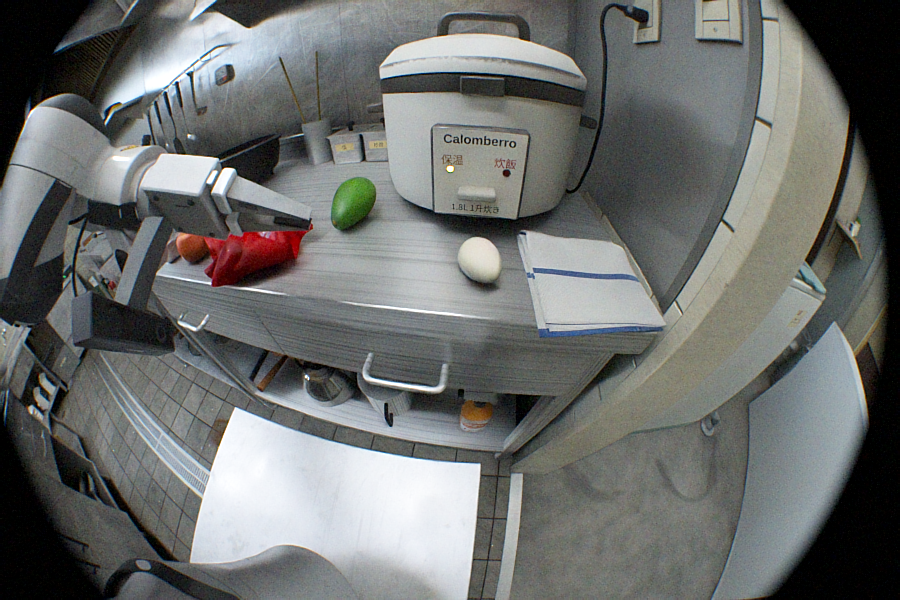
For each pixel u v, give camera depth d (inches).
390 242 12.43
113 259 19.19
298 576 4.81
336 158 22.66
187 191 4.53
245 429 11.25
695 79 4.37
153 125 21.82
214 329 15.82
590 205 17.40
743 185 3.81
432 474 10.46
